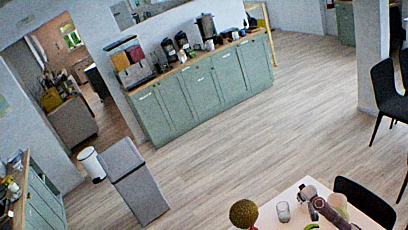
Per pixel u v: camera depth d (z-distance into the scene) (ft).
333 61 14.014
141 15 22.353
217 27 11.874
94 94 23.189
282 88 13.244
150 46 11.047
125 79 10.369
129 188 8.491
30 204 8.082
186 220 9.215
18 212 7.127
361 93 9.814
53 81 18.649
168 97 11.346
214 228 8.648
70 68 26.819
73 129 15.075
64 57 25.814
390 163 8.220
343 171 8.587
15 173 9.179
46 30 23.238
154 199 9.191
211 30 11.011
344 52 14.545
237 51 11.508
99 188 12.161
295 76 13.805
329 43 16.019
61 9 8.448
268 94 13.189
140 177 8.492
